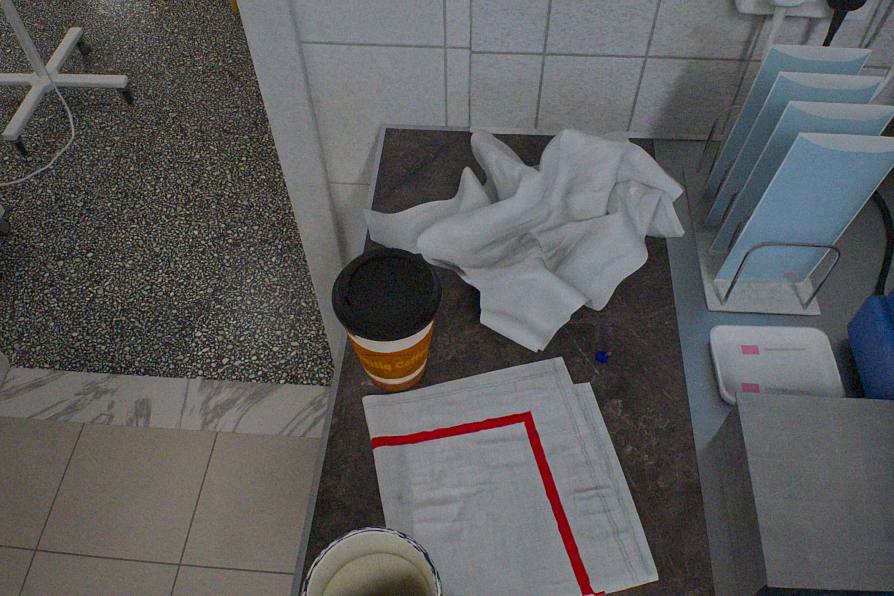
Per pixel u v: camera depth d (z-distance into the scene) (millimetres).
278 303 1794
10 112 2252
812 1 640
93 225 1960
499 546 537
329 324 1155
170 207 1994
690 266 695
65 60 2296
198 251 1899
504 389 615
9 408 1632
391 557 463
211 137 2161
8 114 2246
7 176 2081
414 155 794
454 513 552
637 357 636
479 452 581
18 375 1683
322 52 761
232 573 1411
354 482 573
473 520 549
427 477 569
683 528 547
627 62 732
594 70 742
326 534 549
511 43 725
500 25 710
